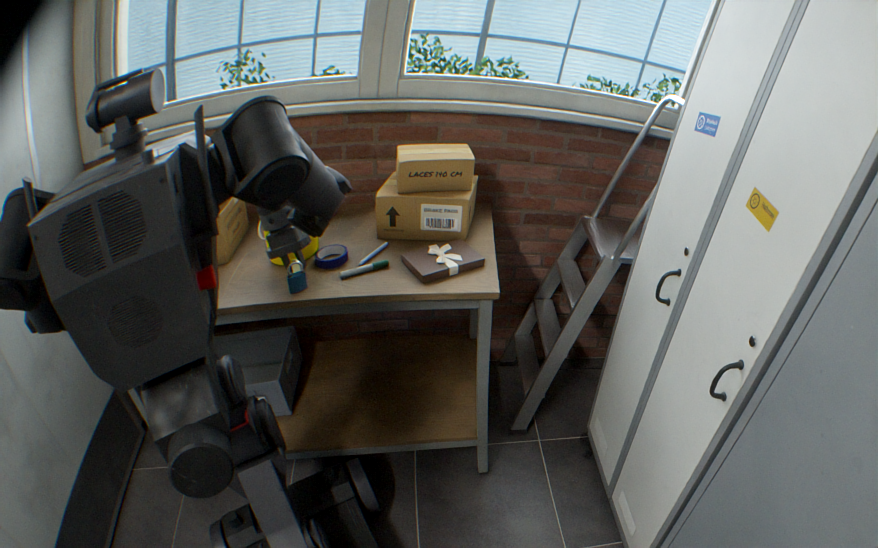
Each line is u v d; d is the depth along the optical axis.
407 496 1.440
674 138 1.045
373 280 0.956
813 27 0.574
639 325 1.312
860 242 0.589
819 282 0.673
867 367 0.606
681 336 1.090
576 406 1.986
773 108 0.706
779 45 0.656
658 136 1.480
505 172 1.393
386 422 1.361
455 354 1.669
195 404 0.431
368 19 0.810
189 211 0.330
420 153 1.007
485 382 1.285
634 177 1.586
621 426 1.496
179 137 0.295
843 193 0.602
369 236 1.079
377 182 1.218
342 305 0.915
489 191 1.424
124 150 0.224
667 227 1.115
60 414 0.554
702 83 0.901
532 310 1.823
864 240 0.582
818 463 0.708
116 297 0.248
